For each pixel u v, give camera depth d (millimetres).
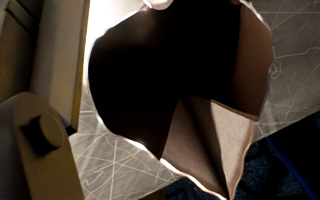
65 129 121
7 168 105
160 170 349
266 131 351
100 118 247
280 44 329
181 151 268
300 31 328
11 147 105
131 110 274
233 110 266
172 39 307
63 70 125
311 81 342
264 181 1380
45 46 128
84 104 323
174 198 1356
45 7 137
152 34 304
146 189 352
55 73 123
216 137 275
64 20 132
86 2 142
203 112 280
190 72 301
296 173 1175
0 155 106
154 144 261
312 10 324
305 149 1181
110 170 343
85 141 332
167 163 258
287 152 1192
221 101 272
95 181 344
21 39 127
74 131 121
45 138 108
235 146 266
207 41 304
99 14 241
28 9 133
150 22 301
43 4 138
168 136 267
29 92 112
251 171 1362
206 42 304
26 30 130
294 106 347
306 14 324
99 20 239
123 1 235
